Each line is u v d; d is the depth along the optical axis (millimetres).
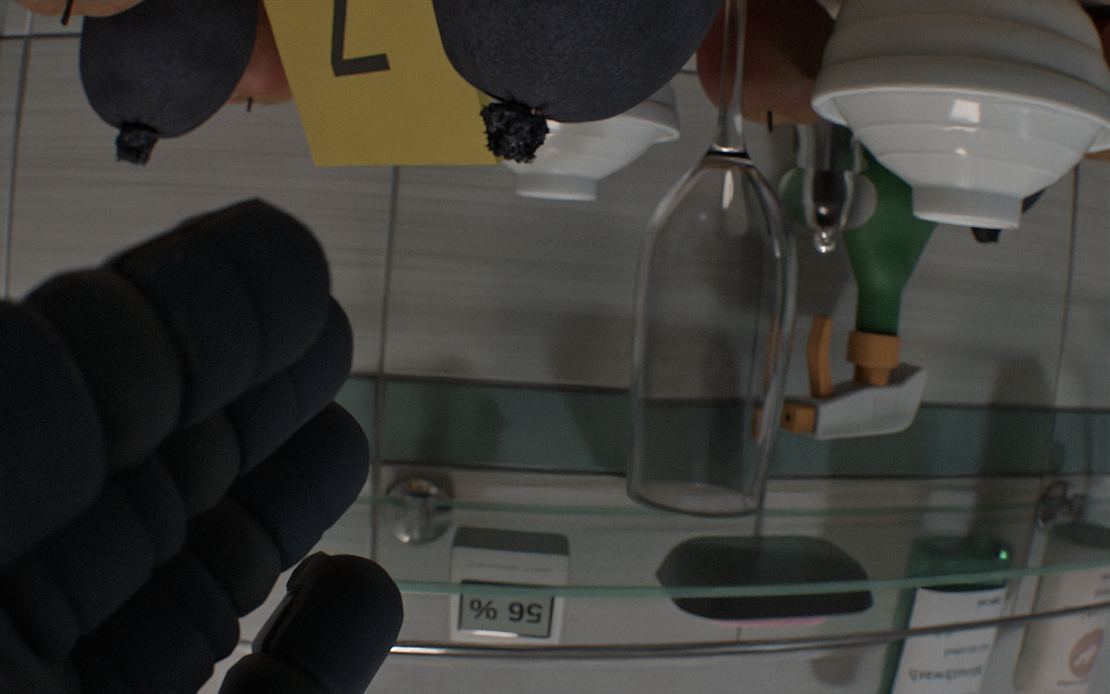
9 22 489
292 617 94
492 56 214
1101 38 301
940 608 516
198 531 81
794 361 583
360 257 539
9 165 501
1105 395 626
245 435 72
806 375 585
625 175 554
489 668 591
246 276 55
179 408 52
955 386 603
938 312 594
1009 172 262
